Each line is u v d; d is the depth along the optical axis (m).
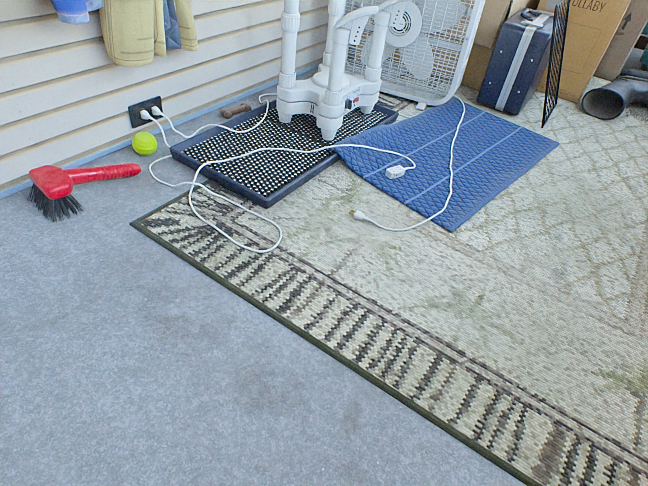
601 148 1.670
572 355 0.929
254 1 1.500
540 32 1.592
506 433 0.785
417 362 0.875
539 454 0.763
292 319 0.921
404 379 0.844
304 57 1.878
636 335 0.990
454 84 1.669
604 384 0.884
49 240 1.022
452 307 0.993
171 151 1.293
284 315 0.927
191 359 0.833
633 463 0.769
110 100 1.237
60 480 0.660
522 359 0.908
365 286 1.013
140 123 1.340
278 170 1.306
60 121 1.147
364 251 1.100
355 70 1.812
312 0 1.753
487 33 1.808
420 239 1.158
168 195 1.191
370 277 1.036
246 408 0.774
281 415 0.771
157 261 1.009
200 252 1.037
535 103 1.929
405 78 1.847
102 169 1.145
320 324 0.919
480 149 1.551
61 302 0.898
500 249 1.163
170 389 0.785
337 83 1.317
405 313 0.966
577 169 1.529
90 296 0.916
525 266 1.123
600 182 1.479
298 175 1.296
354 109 1.666
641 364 0.931
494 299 1.025
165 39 1.191
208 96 1.528
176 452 0.707
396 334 0.921
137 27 1.079
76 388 0.768
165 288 0.953
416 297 1.004
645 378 0.905
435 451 0.753
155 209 1.131
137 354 0.829
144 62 1.143
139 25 1.079
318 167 1.302
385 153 1.451
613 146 1.694
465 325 0.958
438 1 1.582
